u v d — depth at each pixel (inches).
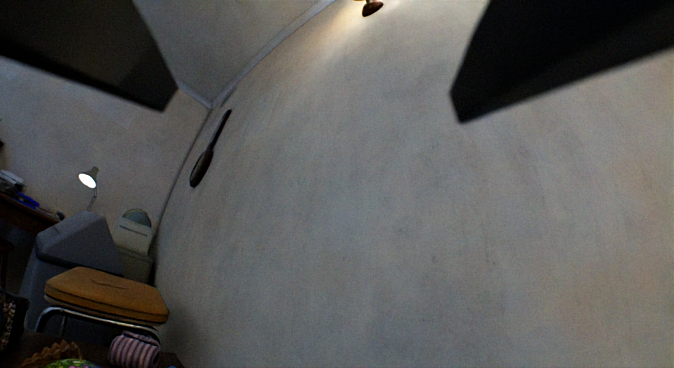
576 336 3.45
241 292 15.69
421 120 12.05
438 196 9.49
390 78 15.72
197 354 15.94
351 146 15.05
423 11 17.37
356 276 10.36
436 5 16.46
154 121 64.21
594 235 4.31
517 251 6.22
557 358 3.54
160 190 63.08
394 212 10.68
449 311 6.93
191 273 24.26
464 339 6.02
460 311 6.66
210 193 31.72
